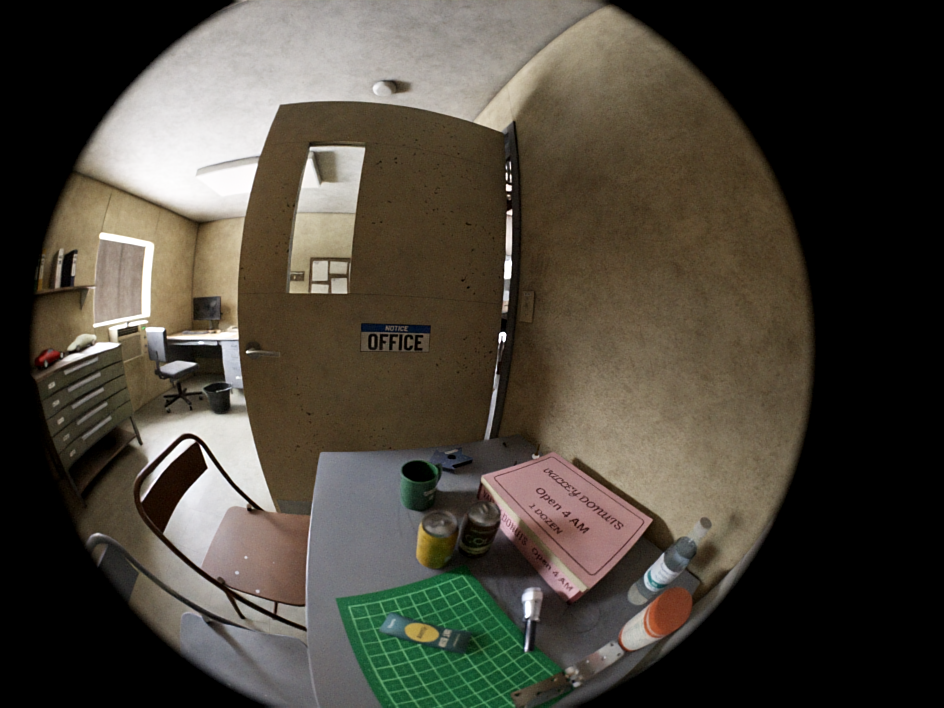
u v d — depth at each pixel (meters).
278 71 0.489
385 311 0.835
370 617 0.201
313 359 0.801
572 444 0.596
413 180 0.761
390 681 0.080
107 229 0.611
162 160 0.702
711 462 0.183
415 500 0.462
